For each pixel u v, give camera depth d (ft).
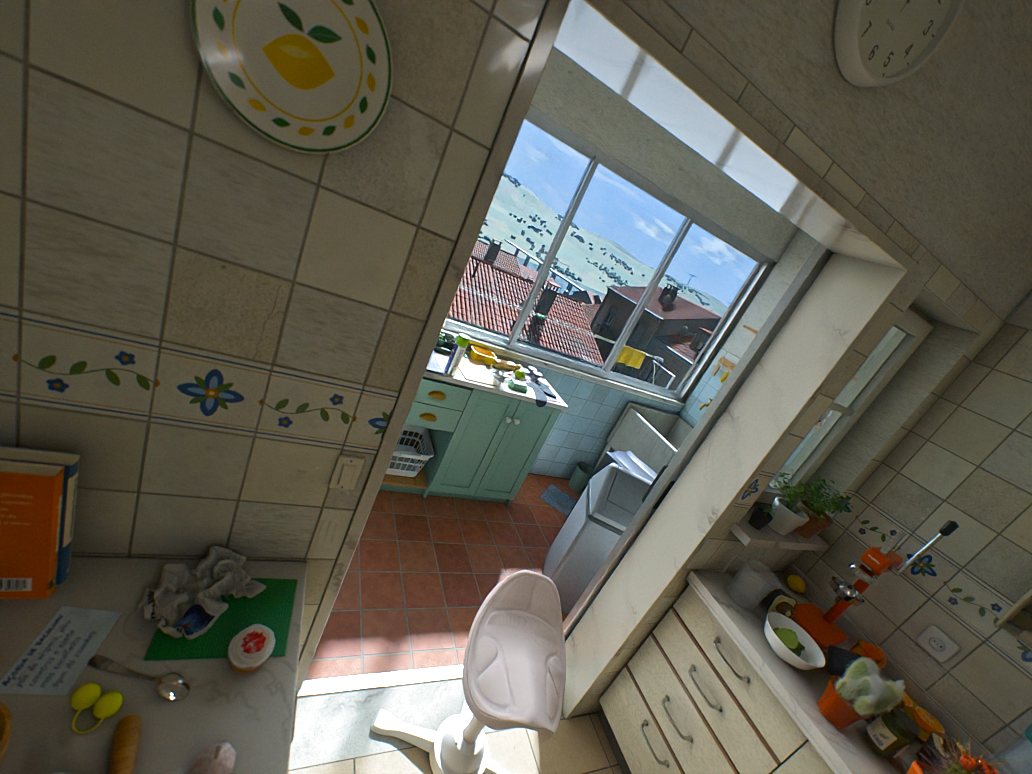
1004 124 3.319
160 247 1.928
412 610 6.393
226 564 2.661
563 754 5.513
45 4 1.495
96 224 1.819
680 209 9.183
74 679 2.015
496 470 8.963
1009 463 4.463
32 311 1.890
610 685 5.837
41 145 1.653
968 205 3.632
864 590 4.972
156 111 1.714
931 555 4.805
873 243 3.419
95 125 1.675
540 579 4.752
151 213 1.859
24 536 2.054
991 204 3.725
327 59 1.792
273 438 2.544
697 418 11.566
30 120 1.613
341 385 2.525
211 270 2.034
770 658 4.260
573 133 7.687
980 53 2.926
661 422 11.809
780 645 4.218
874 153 3.037
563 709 5.990
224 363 2.251
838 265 4.198
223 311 2.134
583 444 11.466
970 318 4.452
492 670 4.054
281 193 1.980
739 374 4.751
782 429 4.301
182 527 2.626
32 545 2.087
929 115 3.036
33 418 2.085
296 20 1.704
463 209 2.277
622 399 11.140
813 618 5.120
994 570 4.387
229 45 1.667
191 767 1.877
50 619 2.172
